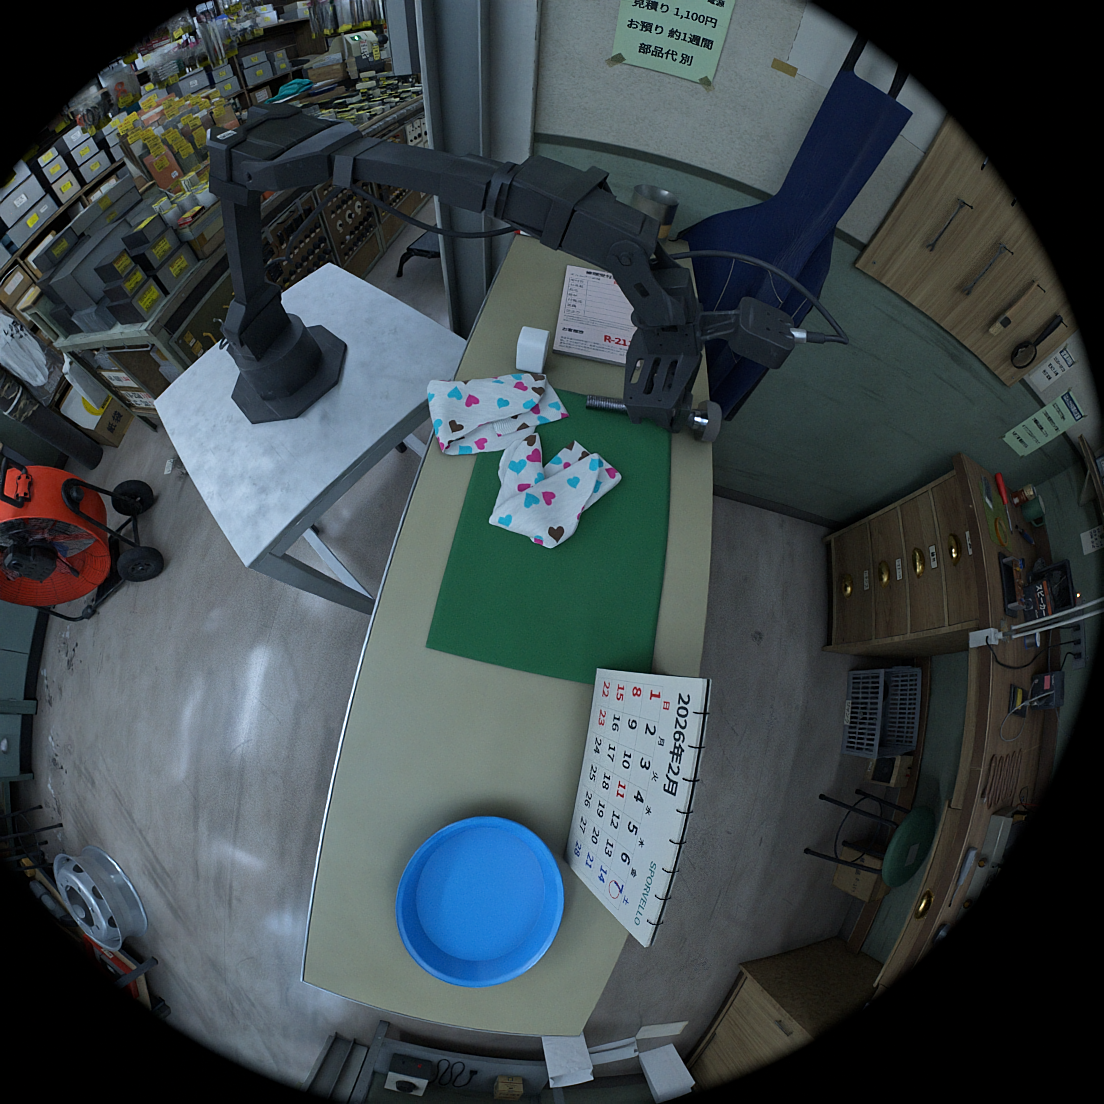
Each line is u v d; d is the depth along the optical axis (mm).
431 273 1811
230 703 1091
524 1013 185
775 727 1085
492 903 238
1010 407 438
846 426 823
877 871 549
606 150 436
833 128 225
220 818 931
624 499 369
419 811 272
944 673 872
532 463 367
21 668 880
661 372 291
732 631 1211
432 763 288
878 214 330
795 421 891
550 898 234
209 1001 519
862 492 1053
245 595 1228
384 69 1594
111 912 514
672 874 156
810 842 901
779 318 228
